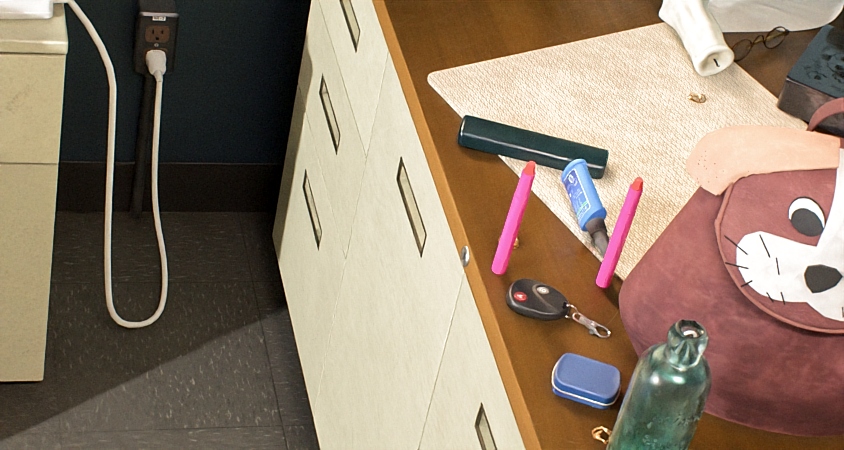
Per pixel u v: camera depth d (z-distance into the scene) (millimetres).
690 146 1920
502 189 1807
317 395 2379
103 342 2586
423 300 1889
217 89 2710
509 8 2083
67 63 2624
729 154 1445
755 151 1439
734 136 1453
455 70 1954
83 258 2719
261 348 2635
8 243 2290
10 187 2233
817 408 1547
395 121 2002
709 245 1497
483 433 1705
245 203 2861
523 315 1661
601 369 1596
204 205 2846
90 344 2579
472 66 1966
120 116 2705
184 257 2763
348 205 2215
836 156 1429
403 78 1962
